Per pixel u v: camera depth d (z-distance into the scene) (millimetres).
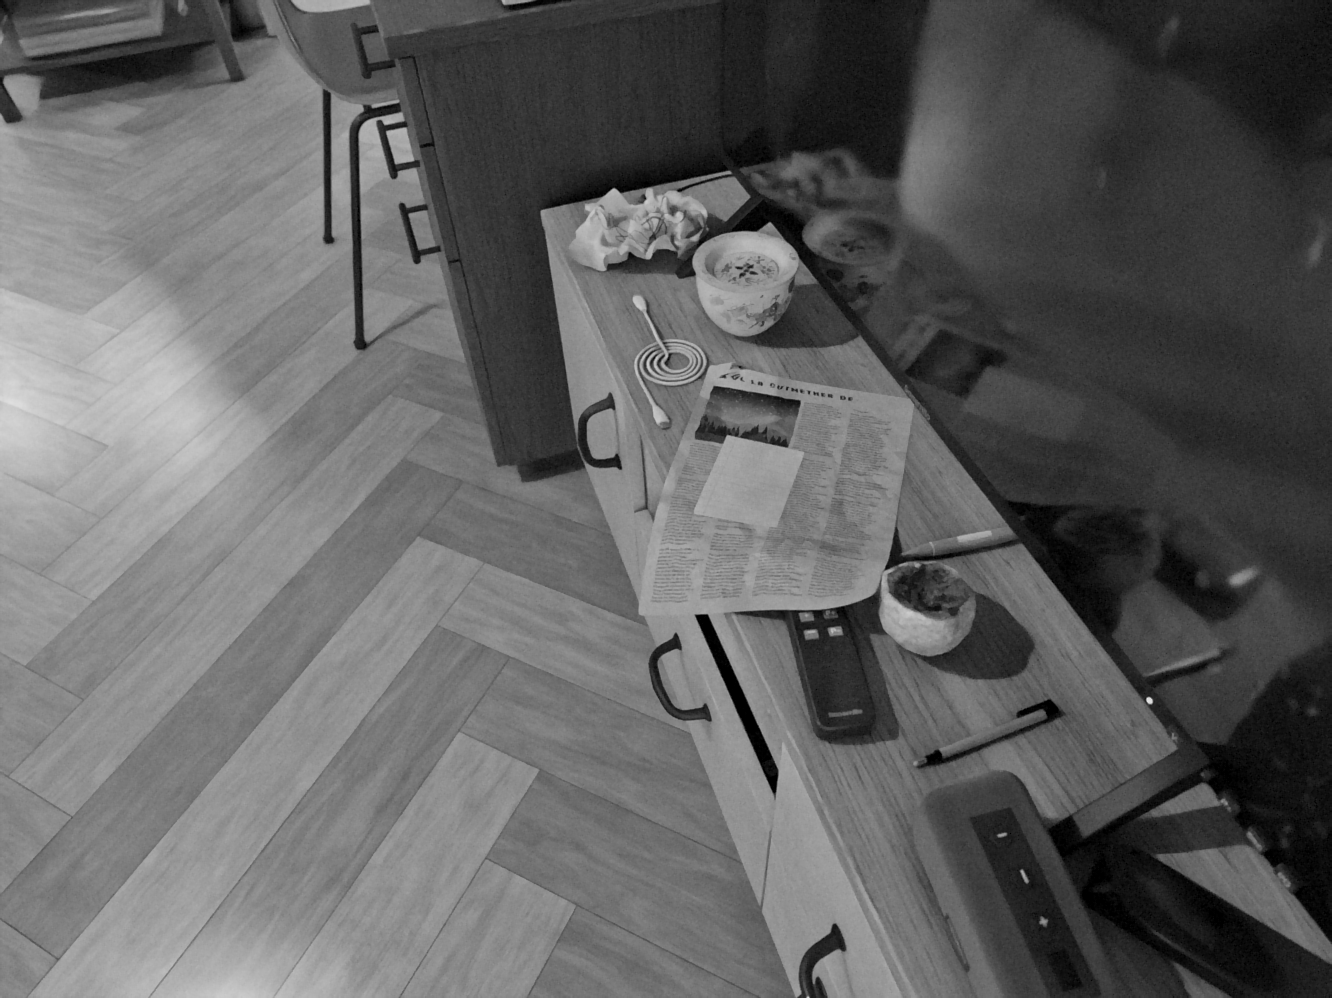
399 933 1094
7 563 1509
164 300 1996
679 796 1196
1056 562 667
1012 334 645
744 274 954
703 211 1128
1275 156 414
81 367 1852
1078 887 596
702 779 1210
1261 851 536
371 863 1152
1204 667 547
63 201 2312
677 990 1040
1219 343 473
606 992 1042
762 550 777
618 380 963
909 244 747
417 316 1914
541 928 1092
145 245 2152
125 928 1109
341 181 2310
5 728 1301
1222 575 514
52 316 1976
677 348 977
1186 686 567
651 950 1070
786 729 682
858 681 682
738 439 885
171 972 1073
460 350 1832
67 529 1555
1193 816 623
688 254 1095
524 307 1327
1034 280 605
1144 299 515
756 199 1029
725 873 1127
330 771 1239
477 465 1615
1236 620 512
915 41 660
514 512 1538
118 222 2229
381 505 1561
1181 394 508
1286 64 397
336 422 1706
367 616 1408
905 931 583
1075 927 514
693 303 1034
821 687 680
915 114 686
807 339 983
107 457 1670
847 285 877
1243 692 521
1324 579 449
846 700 672
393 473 1611
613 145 1194
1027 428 658
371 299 1962
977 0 582
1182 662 564
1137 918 564
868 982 649
